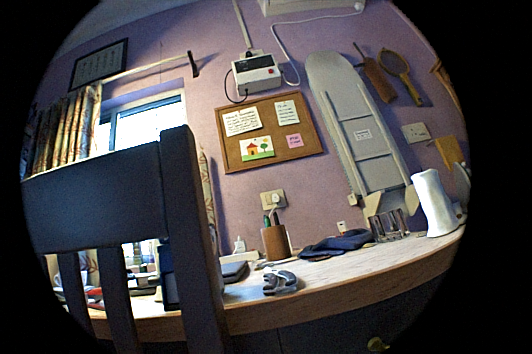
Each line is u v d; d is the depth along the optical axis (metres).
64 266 0.179
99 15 1.496
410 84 1.047
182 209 0.178
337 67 1.109
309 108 1.093
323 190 0.939
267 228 0.603
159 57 1.368
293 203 0.934
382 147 0.923
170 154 0.192
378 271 0.215
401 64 1.115
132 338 0.160
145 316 0.222
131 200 0.185
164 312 0.233
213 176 1.020
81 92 1.141
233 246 0.899
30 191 0.197
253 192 0.971
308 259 0.435
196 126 1.131
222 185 0.999
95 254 0.895
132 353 0.156
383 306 0.224
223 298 0.262
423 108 1.025
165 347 0.234
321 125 1.052
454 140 0.891
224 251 0.896
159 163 0.193
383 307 0.224
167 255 0.258
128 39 1.506
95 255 0.893
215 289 0.173
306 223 0.898
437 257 0.204
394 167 0.885
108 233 0.179
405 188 0.856
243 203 0.958
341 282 0.216
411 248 0.273
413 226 0.836
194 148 0.212
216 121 1.108
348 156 0.916
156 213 0.180
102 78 1.343
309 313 0.205
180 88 1.352
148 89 1.301
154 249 0.335
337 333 0.221
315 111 1.083
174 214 0.178
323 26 1.311
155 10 1.591
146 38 1.473
